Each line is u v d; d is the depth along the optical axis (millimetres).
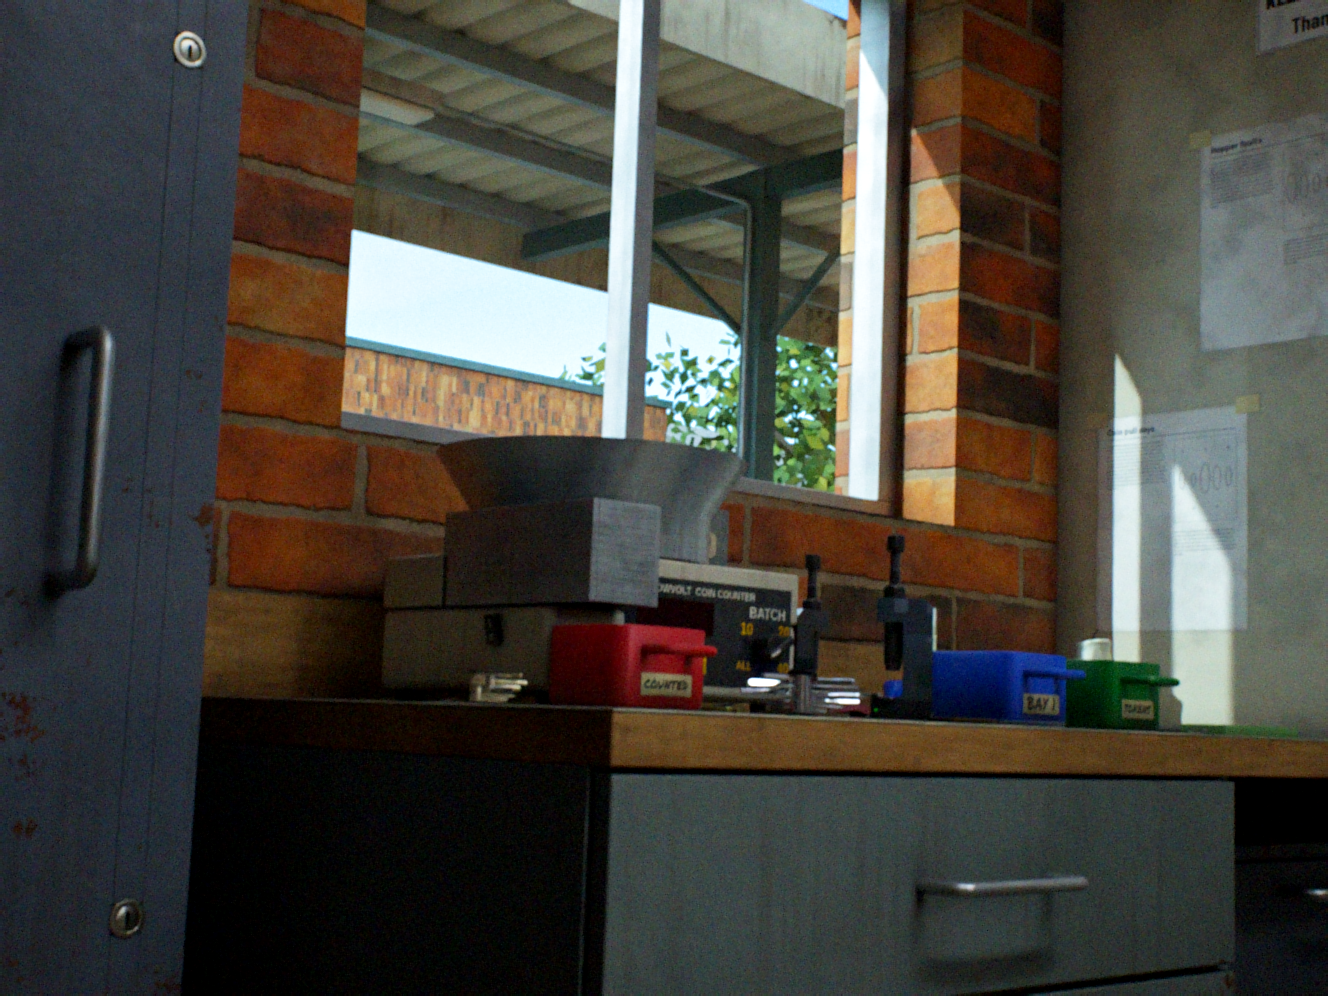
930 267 2349
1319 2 2228
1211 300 2292
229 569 1581
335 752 1256
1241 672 2206
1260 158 2263
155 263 1256
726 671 1501
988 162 2372
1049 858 1332
